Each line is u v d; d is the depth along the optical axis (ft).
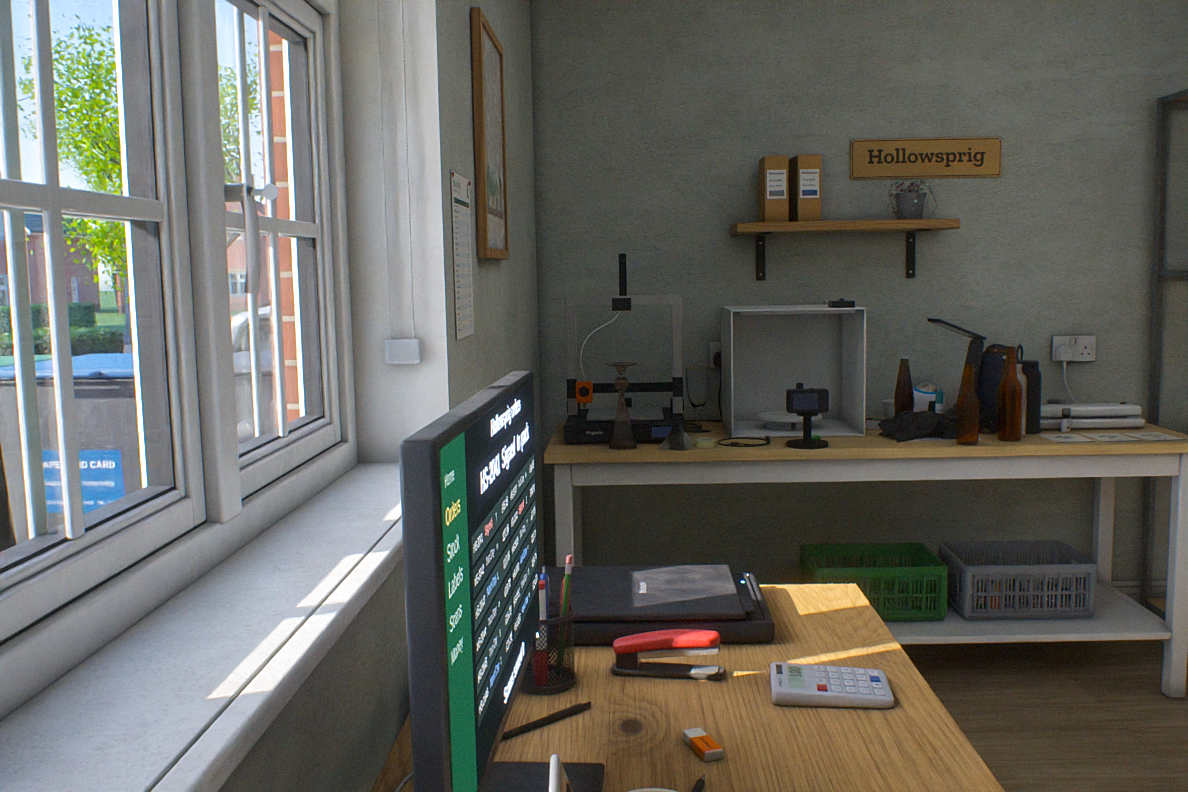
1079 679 10.719
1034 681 10.707
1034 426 10.502
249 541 4.328
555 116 11.782
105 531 3.270
